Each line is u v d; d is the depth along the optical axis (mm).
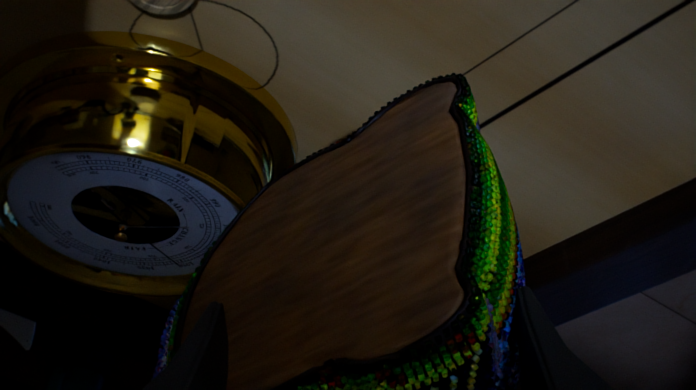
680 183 488
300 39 421
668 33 403
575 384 192
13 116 440
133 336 628
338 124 467
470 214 217
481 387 214
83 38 421
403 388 209
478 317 203
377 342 209
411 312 208
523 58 422
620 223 510
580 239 528
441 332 200
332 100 453
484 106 449
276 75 441
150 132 412
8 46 435
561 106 446
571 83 433
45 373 1372
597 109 446
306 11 407
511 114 453
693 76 423
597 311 2005
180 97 427
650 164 477
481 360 209
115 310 611
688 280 1883
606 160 477
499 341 223
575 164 481
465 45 417
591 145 468
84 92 420
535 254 550
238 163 437
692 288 1907
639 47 411
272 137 460
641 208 503
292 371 221
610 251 511
